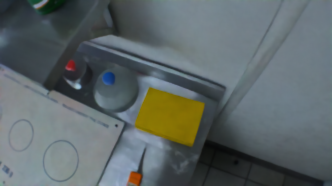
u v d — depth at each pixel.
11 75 0.843
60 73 0.332
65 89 0.811
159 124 0.681
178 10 0.456
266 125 0.829
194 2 0.415
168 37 0.568
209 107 0.750
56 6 0.352
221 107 0.857
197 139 0.711
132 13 0.531
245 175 1.475
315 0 0.284
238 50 0.495
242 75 0.584
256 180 1.454
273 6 0.338
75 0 0.362
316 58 0.394
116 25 0.614
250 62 0.512
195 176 1.499
